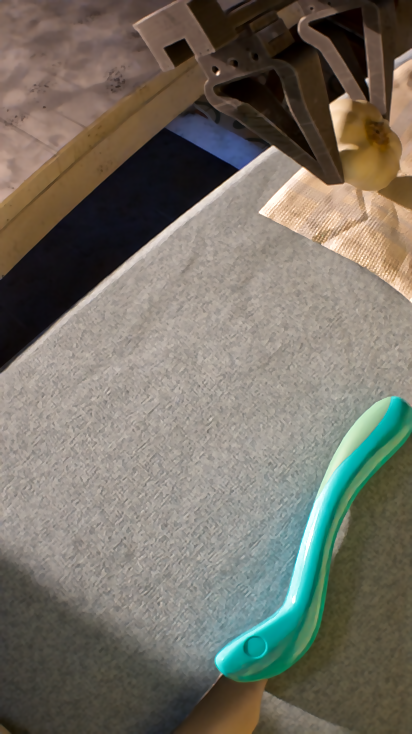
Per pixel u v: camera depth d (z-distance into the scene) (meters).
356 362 0.262
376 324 0.268
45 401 0.261
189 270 0.282
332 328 0.268
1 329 0.903
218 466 0.247
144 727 0.208
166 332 0.271
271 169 0.304
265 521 0.238
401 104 0.319
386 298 0.273
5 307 0.917
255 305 0.274
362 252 0.280
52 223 0.340
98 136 0.319
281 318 0.271
